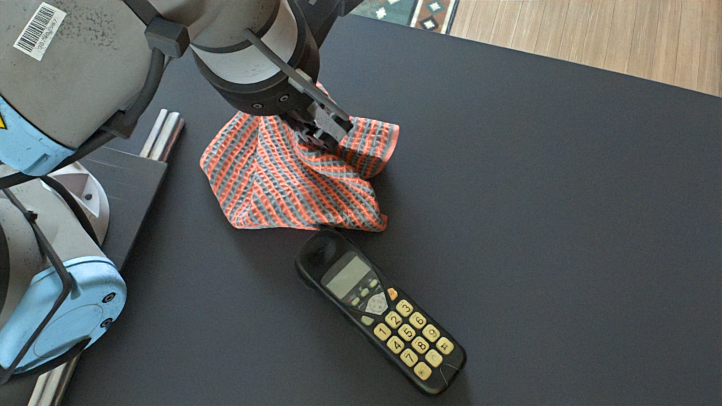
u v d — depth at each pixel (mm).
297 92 409
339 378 546
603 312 566
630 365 548
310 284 558
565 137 636
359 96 658
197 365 552
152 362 553
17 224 356
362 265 555
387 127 577
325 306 571
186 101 657
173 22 279
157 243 596
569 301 570
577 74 665
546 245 591
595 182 616
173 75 670
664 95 654
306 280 559
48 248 360
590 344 555
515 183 617
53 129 278
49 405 520
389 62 674
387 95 658
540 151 630
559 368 548
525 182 617
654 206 606
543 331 560
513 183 617
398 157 629
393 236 596
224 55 347
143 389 544
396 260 587
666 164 623
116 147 637
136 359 554
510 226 599
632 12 1779
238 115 631
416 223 601
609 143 633
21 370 377
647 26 1760
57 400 533
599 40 1742
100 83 279
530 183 616
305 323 565
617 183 615
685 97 653
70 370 544
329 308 570
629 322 562
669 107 648
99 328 415
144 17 277
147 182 592
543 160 626
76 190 554
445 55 676
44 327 360
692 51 1726
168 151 626
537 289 575
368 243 594
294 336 561
